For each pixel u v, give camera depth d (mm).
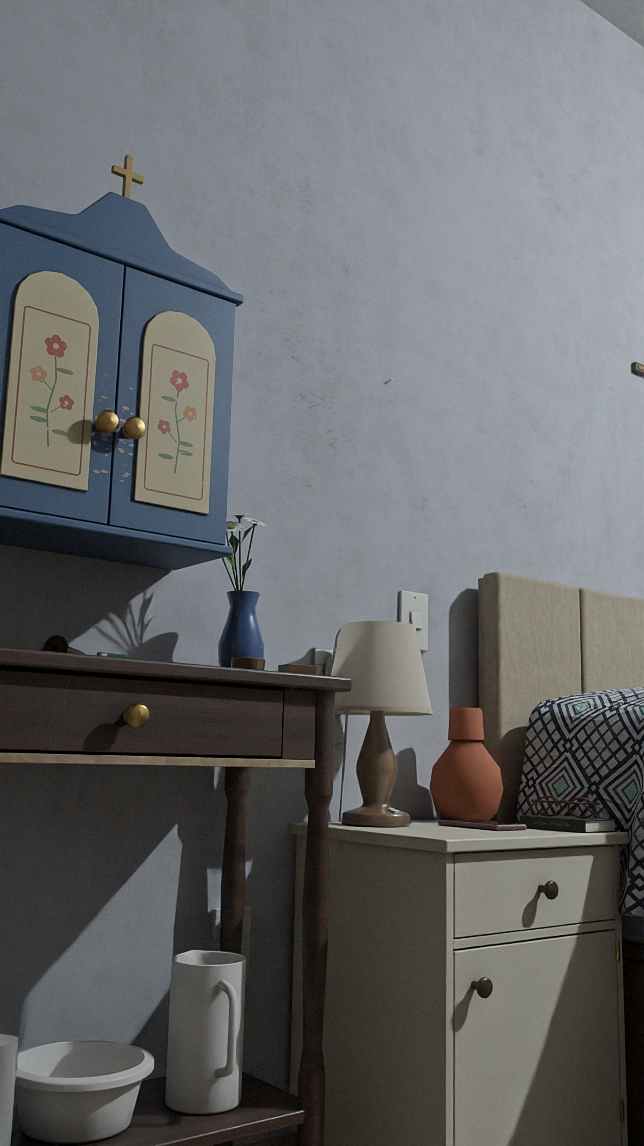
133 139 1825
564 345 2537
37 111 1713
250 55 2023
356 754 1956
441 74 2380
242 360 1911
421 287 2242
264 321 1956
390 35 2288
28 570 1598
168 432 1566
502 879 1589
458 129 2392
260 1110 1443
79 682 1318
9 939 1505
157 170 1848
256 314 1946
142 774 1673
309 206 2067
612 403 2632
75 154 1747
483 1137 1495
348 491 2032
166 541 1538
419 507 2149
